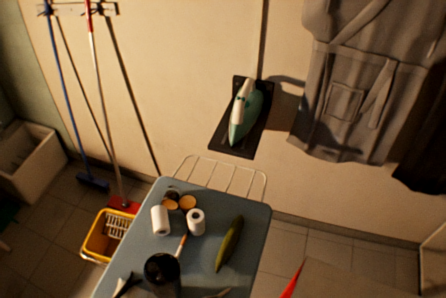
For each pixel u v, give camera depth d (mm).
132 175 1964
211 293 653
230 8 955
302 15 818
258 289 1465
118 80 1377
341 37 812
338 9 762
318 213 1606
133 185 1959
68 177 1992
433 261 1386
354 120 1004
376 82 870
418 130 1021
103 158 1958
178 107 1377
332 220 1612
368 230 1573
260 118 1107
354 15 754
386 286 677
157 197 852
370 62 825
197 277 682
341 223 1605
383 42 769
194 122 1414
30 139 2045
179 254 719
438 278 1306
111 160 1938
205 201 845
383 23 728
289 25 931
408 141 1074
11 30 1347
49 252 1566
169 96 1346
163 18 1062
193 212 733
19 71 1585
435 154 968
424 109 951
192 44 1109
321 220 1645
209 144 1008
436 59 731
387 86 848
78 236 1661
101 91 1293
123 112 1536
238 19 976
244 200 848
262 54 1045
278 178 1503
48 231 1669
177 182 893
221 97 1252
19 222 1696
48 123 1889
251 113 1036
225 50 1083
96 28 1188
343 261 1560
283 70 1063
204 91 1259
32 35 1336
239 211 821
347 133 1048
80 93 1544
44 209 1786
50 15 1164
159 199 848
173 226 785
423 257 1413
